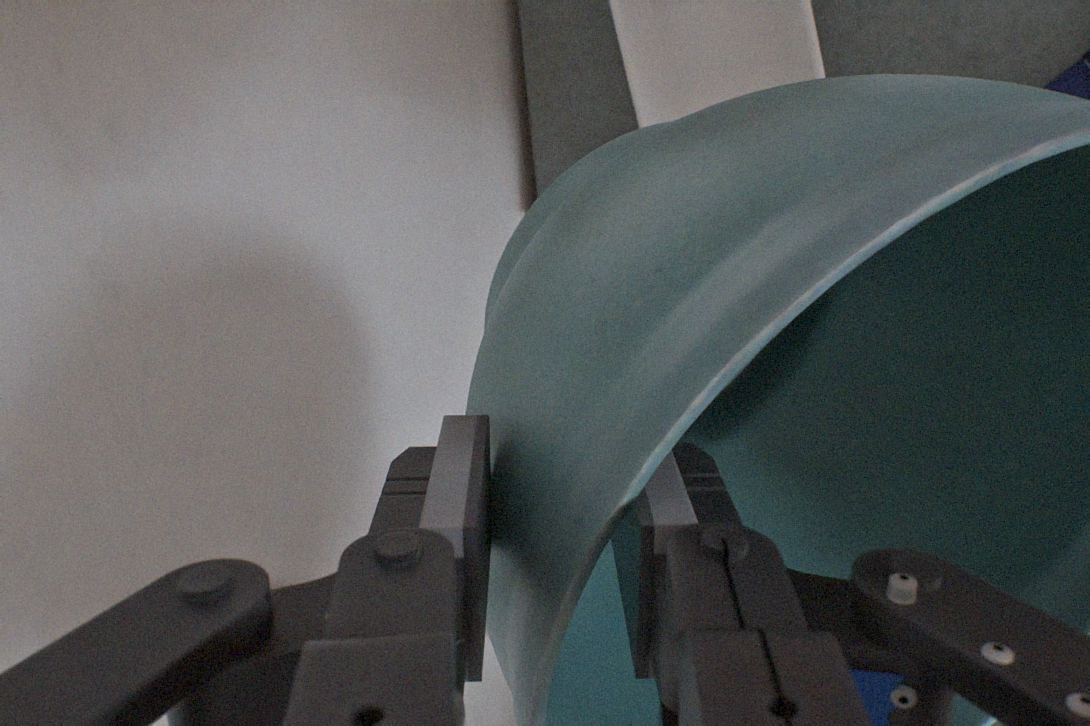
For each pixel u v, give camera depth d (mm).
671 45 416
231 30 293
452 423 131
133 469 264
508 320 153
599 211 146
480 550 110
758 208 120
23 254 231
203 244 285
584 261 138
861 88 138
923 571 89
